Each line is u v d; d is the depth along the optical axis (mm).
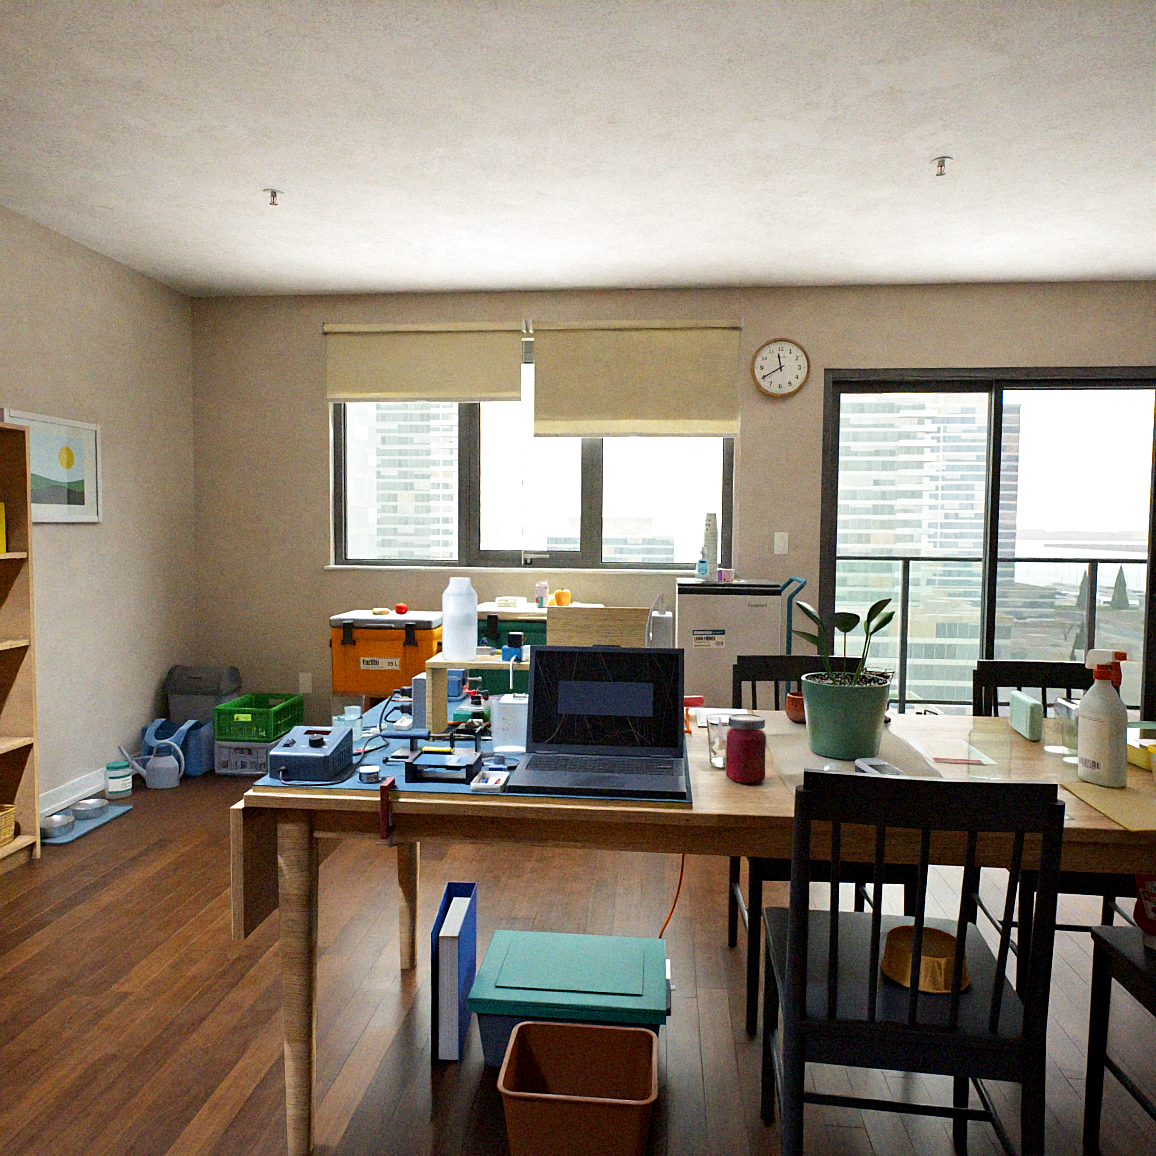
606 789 1599
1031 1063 1380
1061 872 2095
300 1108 1729
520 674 4215
